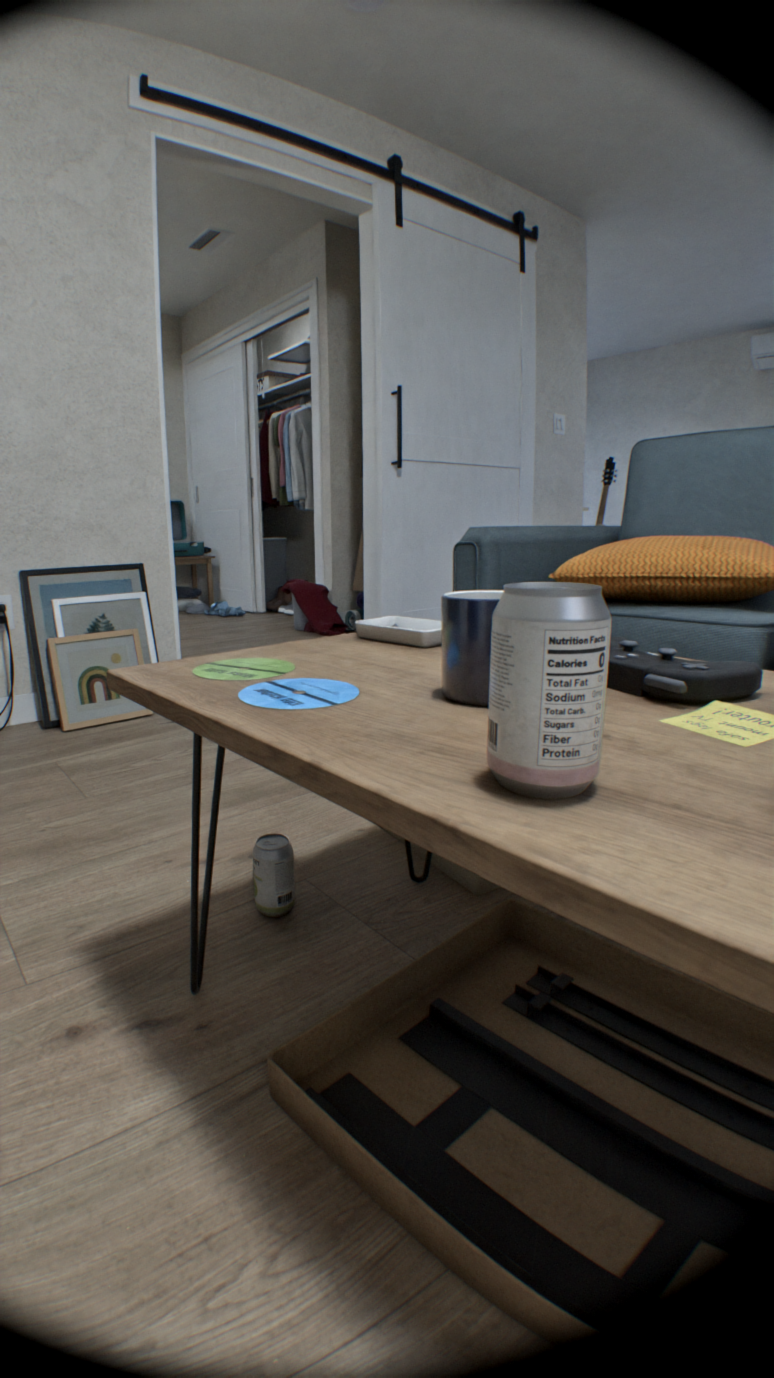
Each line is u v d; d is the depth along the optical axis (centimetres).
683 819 32.7
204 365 491.4
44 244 187.8
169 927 98.0
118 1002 81.3
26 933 96.1
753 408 535.7
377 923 97.9
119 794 149.9
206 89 206.4
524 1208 51.6
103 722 204.9
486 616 52.9
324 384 372.2
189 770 164.3
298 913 101.1
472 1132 60.3
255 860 98.8
